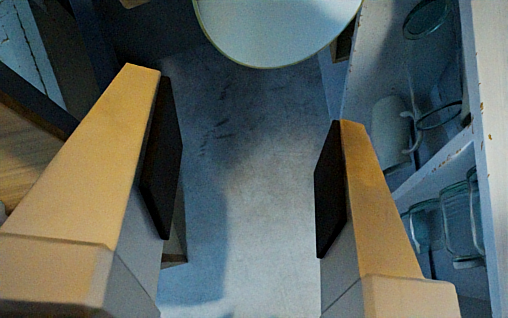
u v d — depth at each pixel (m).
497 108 0.261
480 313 0.714
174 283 1.287
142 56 1.070
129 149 0.051
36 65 0.741
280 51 0.156
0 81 0.225
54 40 0.770
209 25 0.129
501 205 0.279
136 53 1.051
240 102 1.119
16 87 0.240
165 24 0.968
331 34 0.148
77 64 0.841
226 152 1.160
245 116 1.129
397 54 0.655
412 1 0.519
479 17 0.247
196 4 0.113
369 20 0.538
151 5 0.896
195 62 1.097
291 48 0.156
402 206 0.676
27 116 0.242
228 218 1.215
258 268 1.255
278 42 0.155
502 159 0.270
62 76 0.770
